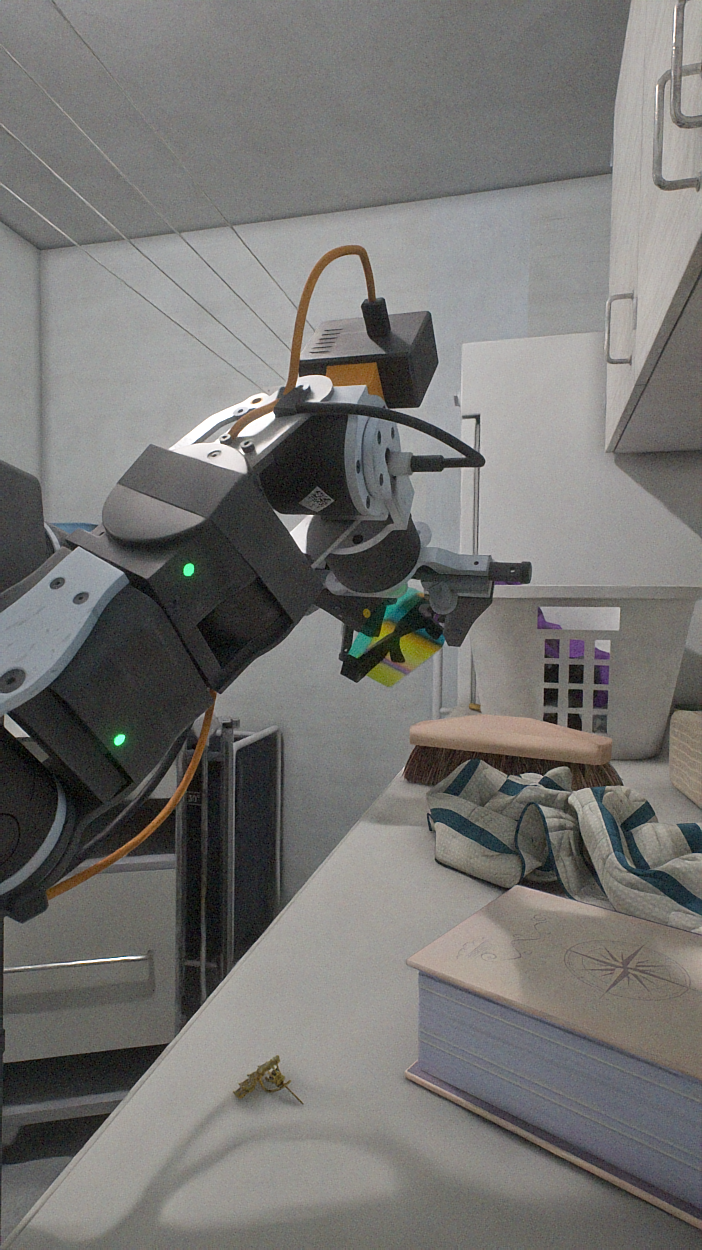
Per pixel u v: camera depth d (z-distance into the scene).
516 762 0.820
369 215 2.264
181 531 0.268
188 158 2.031
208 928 2.044
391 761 2.290
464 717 0.868
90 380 2.530
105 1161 0.278
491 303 2.176
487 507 1.564
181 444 0.342
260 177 2.114
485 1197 0.263
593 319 2.104
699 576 1.461
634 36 1.153
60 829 0.277
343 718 2.327
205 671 0.303
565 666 1.019
